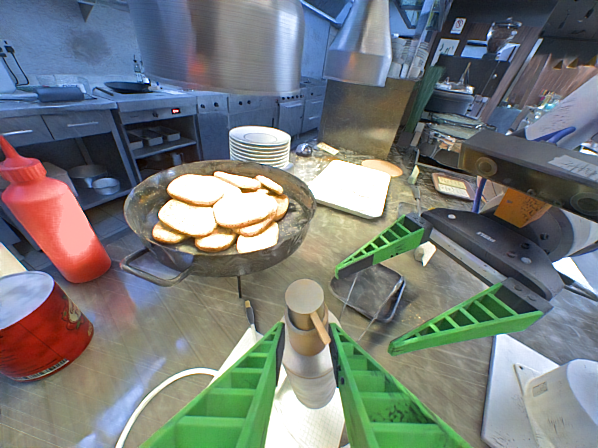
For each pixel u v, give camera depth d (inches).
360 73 21.94
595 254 92.63
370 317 15.33
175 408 10.79
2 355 9.39
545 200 6.64
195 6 6.65
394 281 18.68
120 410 10.51
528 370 13.72
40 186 11.95
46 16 64.43
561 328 17.17
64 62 70.77
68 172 71.96
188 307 15.00
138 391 11.15
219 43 7.22
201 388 11.54
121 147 68.33
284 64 8.59
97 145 78.10
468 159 8.17
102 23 75.11
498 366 13.90
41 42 65.34
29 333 9.64
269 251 12.50
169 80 7.96
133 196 14.67
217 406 2.97
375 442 2.22
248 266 12.53
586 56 307.77
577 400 10.16
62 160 78.86
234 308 15.33
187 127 90.02
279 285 17.31
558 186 6.14
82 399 10.66
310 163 38.70
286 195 20.94
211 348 13.13
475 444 11.03
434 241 9.31
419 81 46.89
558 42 312.68
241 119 109.96
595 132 7.75
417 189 33.52
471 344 15.25
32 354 10.10
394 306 16.25
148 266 17.30
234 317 14.81
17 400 10.37
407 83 37.49
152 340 13.10
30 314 9.45
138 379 11.54
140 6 7.10
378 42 20.92
